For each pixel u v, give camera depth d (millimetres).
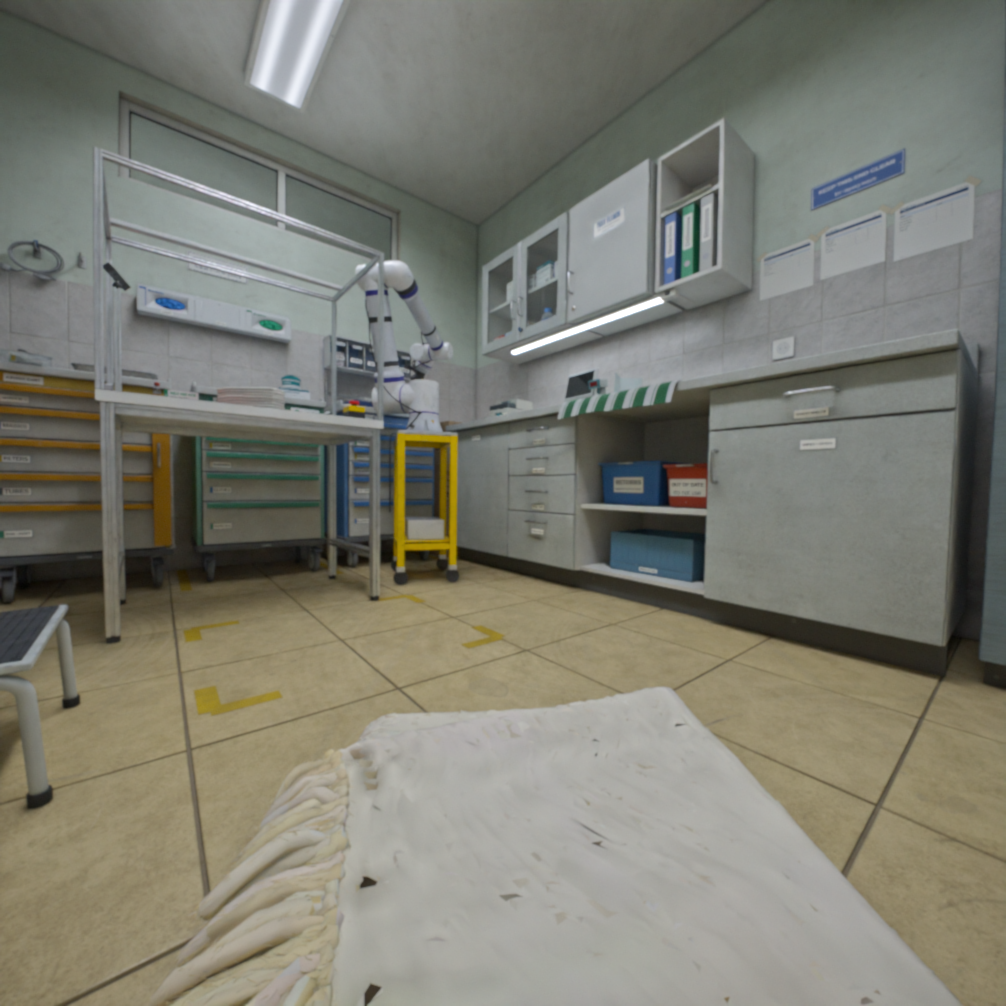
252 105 2472
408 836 402
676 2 1908
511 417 2360
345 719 914
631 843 401
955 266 1463
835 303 1734
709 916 325
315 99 2434
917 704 1000
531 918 326
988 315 1406
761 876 358
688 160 1982
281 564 2678
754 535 1446
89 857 557
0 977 412
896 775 752
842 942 307
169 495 1974
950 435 1077
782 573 1382
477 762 531
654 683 1105
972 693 1054
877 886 532
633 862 377
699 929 314
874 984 281
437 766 511
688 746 542
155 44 2109
